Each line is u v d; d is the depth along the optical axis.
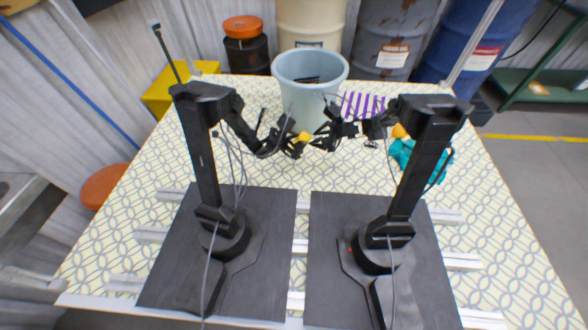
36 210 0.718
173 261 0.617
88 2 1.173
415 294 0.567
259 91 1.181
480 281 0.626
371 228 0.506
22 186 0.685
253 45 1.902
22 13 0.986
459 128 0.357
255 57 1.904
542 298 0.601
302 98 0.801
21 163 1.003
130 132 1.608
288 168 0.870
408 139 0.963
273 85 1.214
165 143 0.954
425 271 0.600
